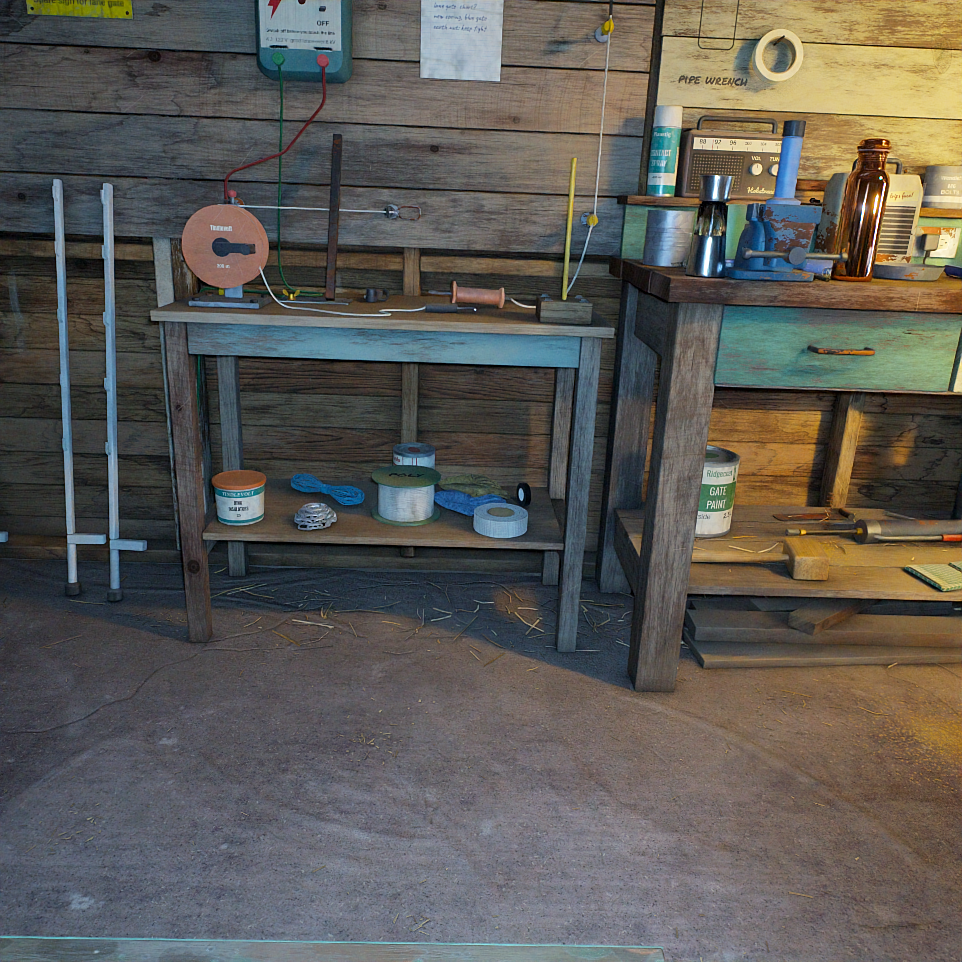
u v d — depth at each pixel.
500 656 1.988
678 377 1.640
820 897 1.326
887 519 2.255
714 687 1.896
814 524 2.197
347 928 1.235
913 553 2.034
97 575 2.314
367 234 2.108
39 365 2.306
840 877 1.368
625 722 1.754
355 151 2.046
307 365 2.320
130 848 1.367
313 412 2.365
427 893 1.303
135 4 1.936
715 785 1.574
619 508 2.254
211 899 1.275
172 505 2.444
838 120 2.043
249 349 1.777
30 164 2.042
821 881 1.358
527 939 1.229
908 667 2.015
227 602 2.193
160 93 1.997
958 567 1.900
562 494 2.282
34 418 2.356
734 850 1.416
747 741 1.708
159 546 2.418
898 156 2.072
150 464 2.404
